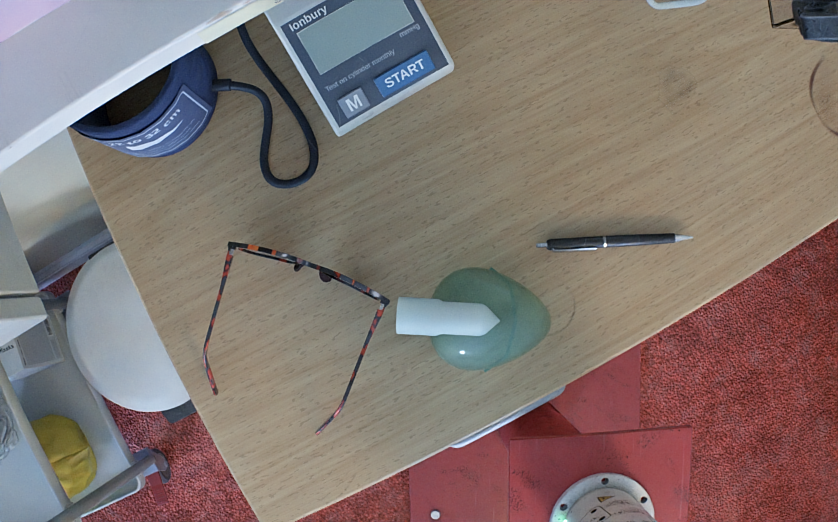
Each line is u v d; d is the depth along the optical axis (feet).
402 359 2.166
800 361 4.976
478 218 2.180
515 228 2.180
